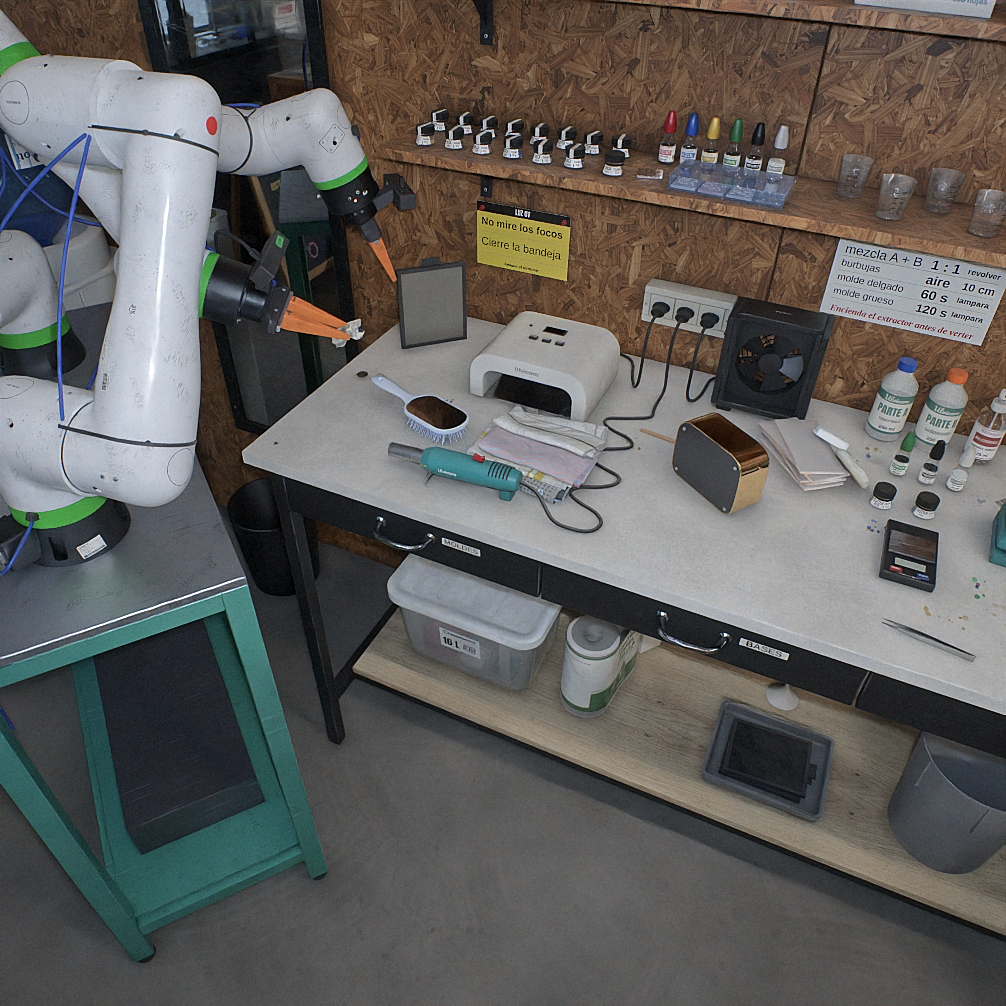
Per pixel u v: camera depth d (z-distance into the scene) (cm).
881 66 117.1
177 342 95.7
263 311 123.8
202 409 237.3
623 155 126.2
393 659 190.6
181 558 114.0
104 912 140.0
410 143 140.5
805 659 113.2
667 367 147.5
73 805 181.4
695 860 174.1
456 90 147.3
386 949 159.1
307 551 155.5
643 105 135.0
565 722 177.8
